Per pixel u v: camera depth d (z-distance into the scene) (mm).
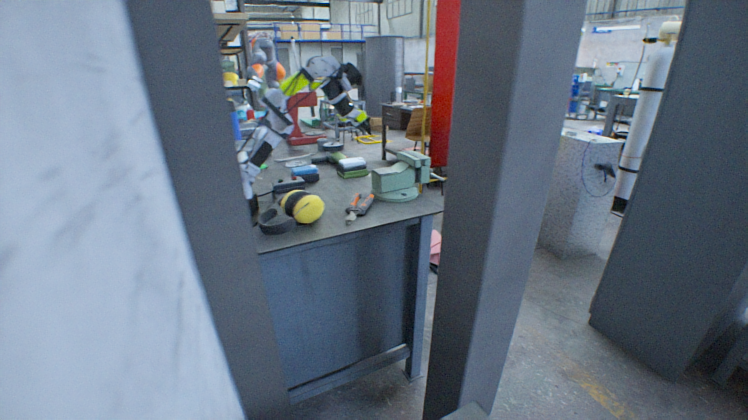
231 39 1554
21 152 123
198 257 498
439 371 941
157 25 364
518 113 538
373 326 1197
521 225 666
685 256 1162
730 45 912
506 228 647
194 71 401
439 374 944
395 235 1068
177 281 361
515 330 1593
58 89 164
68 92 176
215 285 529
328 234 872
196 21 380
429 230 1054
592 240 2155
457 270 760
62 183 154
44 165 140
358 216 973
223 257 517
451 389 895
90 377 141
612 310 1477
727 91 950
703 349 1287
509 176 590
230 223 500
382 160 4515
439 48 2536
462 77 615
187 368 317
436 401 997
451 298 807
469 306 743
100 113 222
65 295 137
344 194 1141
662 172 1185
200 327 432
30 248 119
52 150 149
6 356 93
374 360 1245
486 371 862
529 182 623
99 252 181
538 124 570
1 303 97
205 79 410
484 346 801
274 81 3702
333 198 1108
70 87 179
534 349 1479
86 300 155
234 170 472
